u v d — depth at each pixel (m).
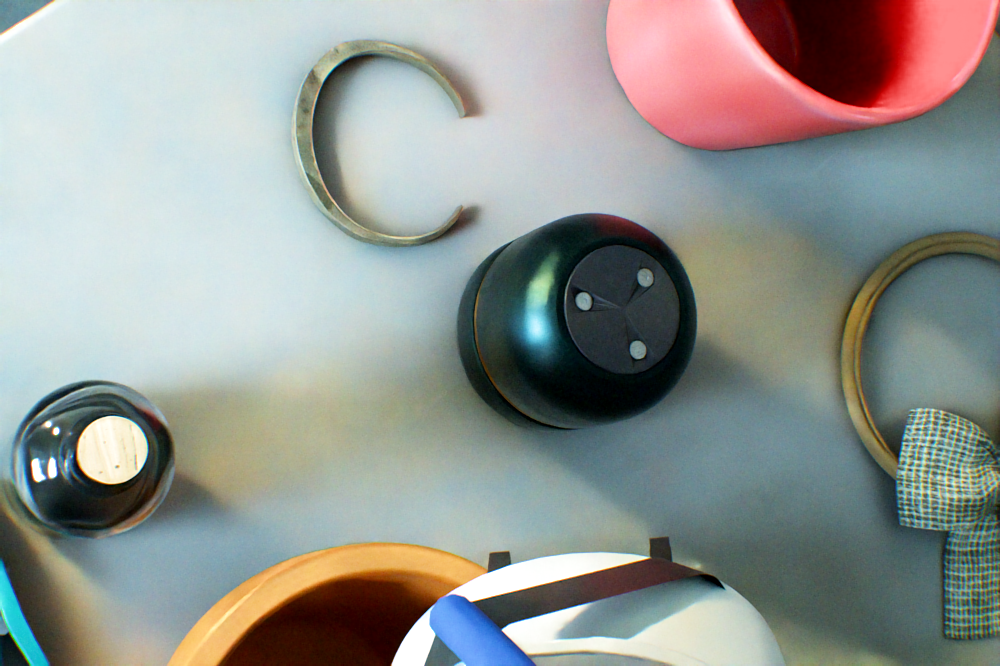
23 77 0.426
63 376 0.418
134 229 0.431
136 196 0.433
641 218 0.495
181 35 0.445
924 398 0.527
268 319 0.442
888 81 0.463
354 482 0.445
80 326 0.422
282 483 0.437
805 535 0.501
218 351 0.435
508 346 0.416
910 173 0.539
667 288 0.421
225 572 0.427
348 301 0.452
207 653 0.325
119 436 0.323
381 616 0.400
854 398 0.509
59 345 0.419
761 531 0.494
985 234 0.548
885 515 0.514
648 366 0.415
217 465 0.430
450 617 0.211
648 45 0.460
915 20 0.467
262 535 0.432
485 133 0.478
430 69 0.469
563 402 0.415
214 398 0.433
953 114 0.551
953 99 0.552
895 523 0.515
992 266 0.547
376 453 0.449
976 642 0.520
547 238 0.417
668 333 0.419
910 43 0.466
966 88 0.555
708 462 0.491
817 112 0.415
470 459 0.460
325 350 0.447
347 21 0.465
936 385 0.530
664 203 0.499
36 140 0.425
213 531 0.427
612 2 0.493
